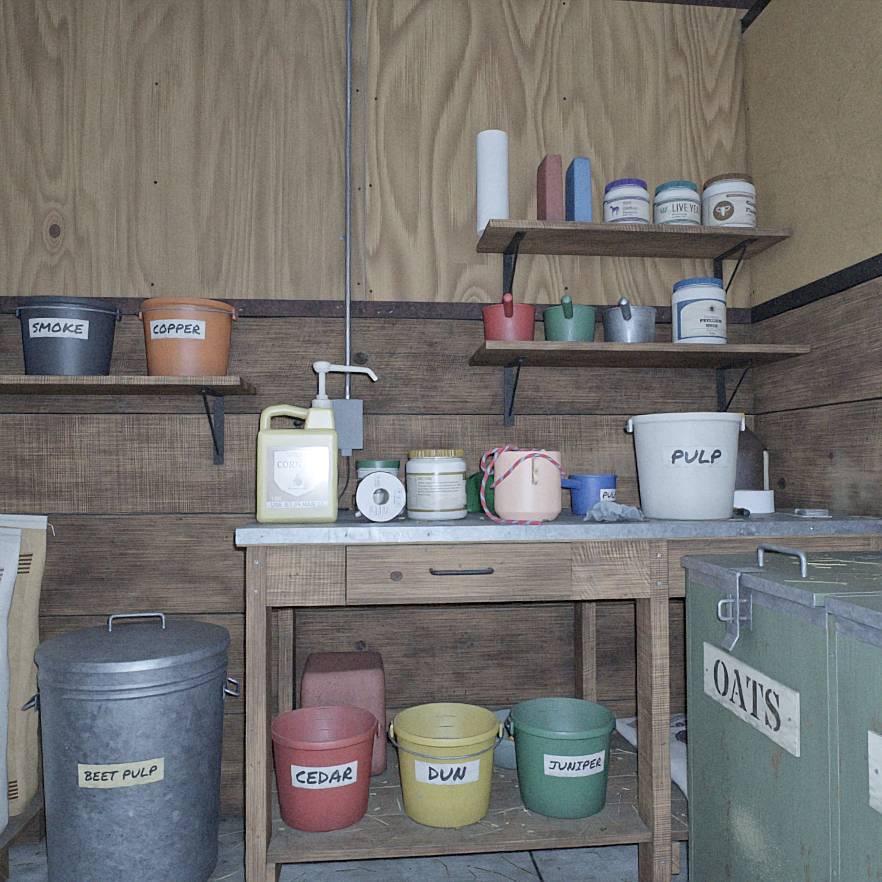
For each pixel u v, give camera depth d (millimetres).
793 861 1066
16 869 1721
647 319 1888
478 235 2047
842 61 1769
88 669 1527
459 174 2152
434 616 2087
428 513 1617
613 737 2054
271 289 2085
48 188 2038
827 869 985
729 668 1254
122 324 2040
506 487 1573
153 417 2038
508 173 2167
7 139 2033
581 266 2175
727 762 1270
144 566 2015
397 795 1696
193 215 2073
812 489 1904
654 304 2191
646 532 1502
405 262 2125
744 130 2245
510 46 2185
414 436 2105
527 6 2197
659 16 2236
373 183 2126
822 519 1582
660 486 1604
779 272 2058
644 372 2178
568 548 1493
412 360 2113
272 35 2118
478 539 1468
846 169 1760
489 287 2145
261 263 2085
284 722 1672
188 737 1620
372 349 2103
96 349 1841
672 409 2181
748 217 2024
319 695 1786
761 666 1161
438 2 2170
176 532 2028
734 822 1243
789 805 1078
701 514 1568
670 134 2221
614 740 2031
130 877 1544
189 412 2047
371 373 1636
